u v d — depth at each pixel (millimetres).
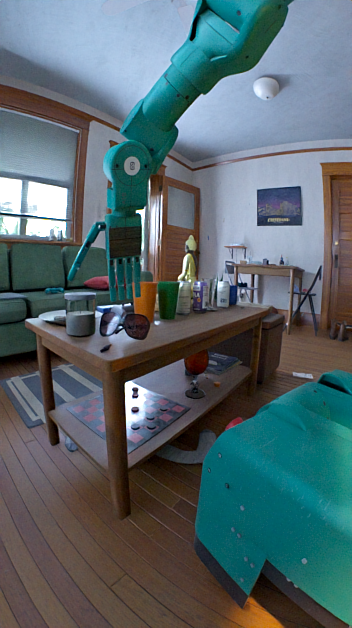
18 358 1735
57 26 1257
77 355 541
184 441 958
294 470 276
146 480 740
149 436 750
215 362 1395
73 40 1465
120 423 547
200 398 1017
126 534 532
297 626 250
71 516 561
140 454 667
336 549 180
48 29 1261
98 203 2918
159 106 365
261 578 391
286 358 1973
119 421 544
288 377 1580
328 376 553
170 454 857
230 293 1333
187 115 2844
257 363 1321
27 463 731
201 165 4262
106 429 555
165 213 3780
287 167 3258
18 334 1510
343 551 171
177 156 4014
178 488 710
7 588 300
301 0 889
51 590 337
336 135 2583
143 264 3987
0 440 812
